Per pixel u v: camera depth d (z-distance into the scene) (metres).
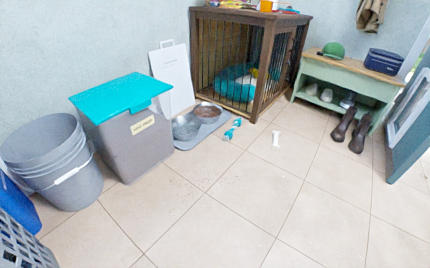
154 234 0.693
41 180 0.548
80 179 0.667
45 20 0.584
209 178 0.936
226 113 1.393
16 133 0.595
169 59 1.182
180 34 1.193
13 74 0.571
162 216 0.759
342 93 1.589
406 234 0.692
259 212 0.798
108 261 0.591
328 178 0.958
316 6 1.385
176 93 1.316
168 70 1.202
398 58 1.017
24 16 0.525
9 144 0.562
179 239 0.687
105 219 0.718
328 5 1.327
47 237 0.620
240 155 1.074
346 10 1.269
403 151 0.878
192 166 0.992
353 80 1.195
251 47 1.959
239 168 0.998
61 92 0.753
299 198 0.858
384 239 0.681
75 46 0.721
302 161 1.055
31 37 0.571
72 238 0.635
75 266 0.559
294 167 1.017
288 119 1.397
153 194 0.841
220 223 0.752
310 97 1.507
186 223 0.743
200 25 1.240
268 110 1.481
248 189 0.894
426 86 0.979
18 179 0.689
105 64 0.878
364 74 1.115
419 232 0.695
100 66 0.860
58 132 0.743
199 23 1.223
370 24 1.160
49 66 0.668
